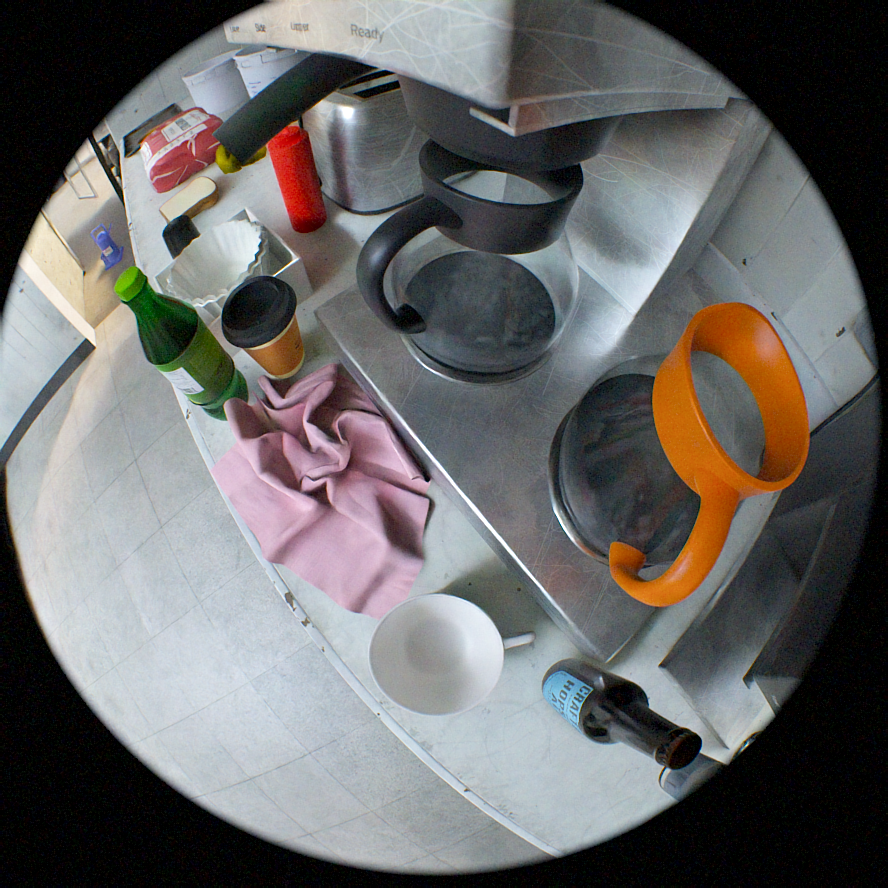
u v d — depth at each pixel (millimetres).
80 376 1387
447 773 294
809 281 318
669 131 214
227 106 756
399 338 383
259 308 353
